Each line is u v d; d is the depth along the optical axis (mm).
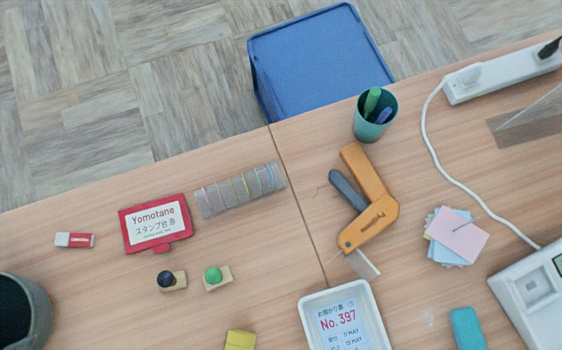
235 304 738
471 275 749
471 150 813
